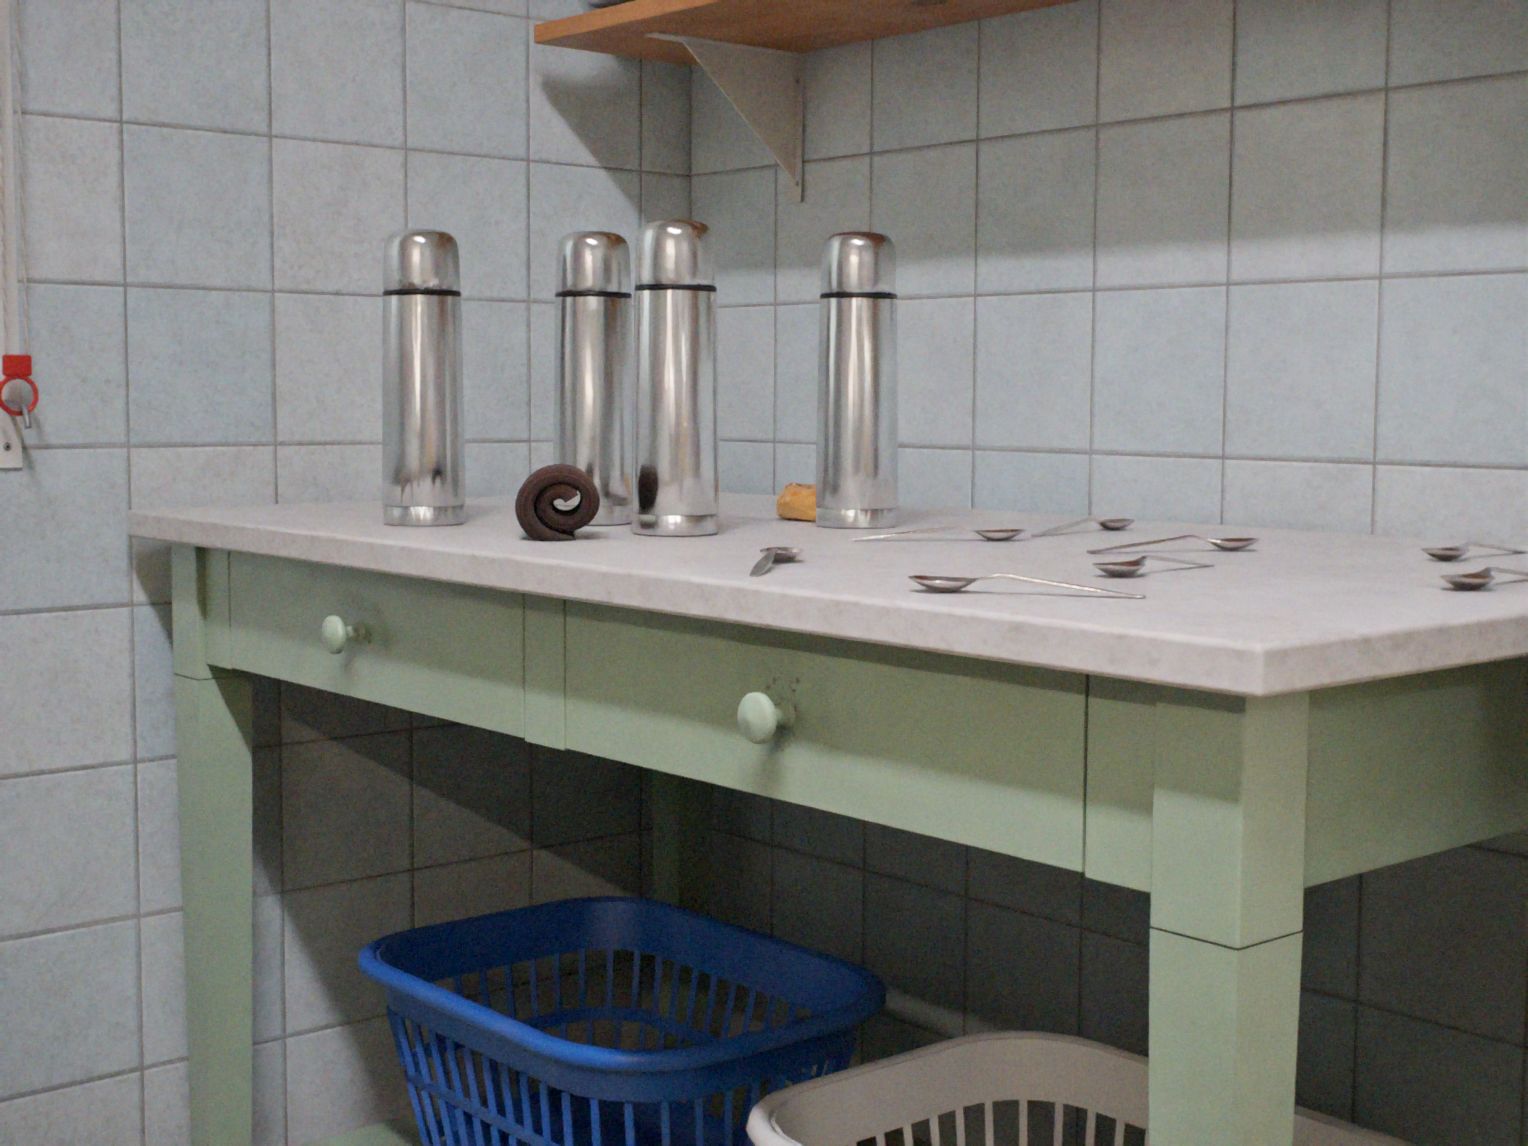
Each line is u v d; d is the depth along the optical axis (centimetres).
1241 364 175.9
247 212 197.7
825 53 214.4
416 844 215.4
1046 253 192.3
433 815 216.5
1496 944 160.3
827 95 214.6
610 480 169.1
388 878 213.4
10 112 181.6
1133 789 102.9
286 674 173.7
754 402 226.4
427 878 216.6
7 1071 188.1
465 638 151.2
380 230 207.4
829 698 120.3
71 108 185.6
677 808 224.5
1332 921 171.8
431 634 154.9
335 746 208.2
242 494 199.4
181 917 198.4
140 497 192.6
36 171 183.9
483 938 202.5
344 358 205.7
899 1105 159.8
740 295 227.3
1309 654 94.5
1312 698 103.0
